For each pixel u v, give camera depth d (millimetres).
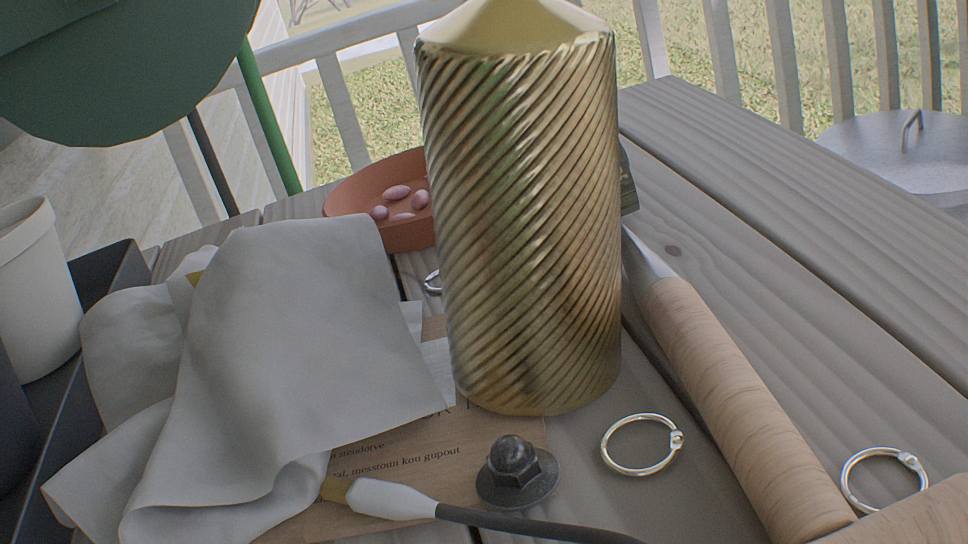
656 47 1214
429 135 242
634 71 4768
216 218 1173
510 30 215
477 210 238
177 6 683
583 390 270
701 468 235
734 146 447
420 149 520
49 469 275
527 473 237
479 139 225
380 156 4555
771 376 264
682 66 4622
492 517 227
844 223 339
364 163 1191
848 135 1211
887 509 172
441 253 264
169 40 695
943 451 206
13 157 782
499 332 257
